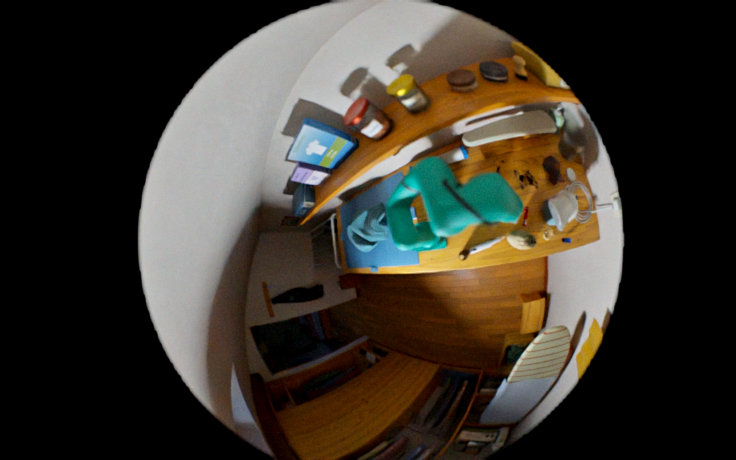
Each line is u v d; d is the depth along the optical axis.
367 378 1.228
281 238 1.608
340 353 1.830
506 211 0.154
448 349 1.307
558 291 0.392
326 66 0.137
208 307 0.153
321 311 3.216
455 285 1.325
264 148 0.310
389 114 0.309
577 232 0.150
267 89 0.094
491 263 0.442
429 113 0.231
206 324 0.118
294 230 1.698
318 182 0.555
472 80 0.115
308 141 0.315
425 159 0.241
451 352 1.273
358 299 2.456
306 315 3.466
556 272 0.458
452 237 0.557
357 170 0.407
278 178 0.568
